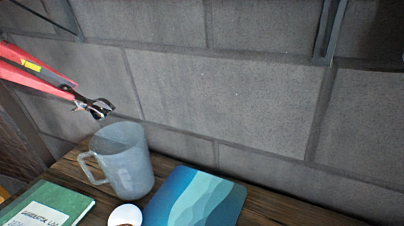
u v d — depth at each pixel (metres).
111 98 0.712
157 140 0.730
